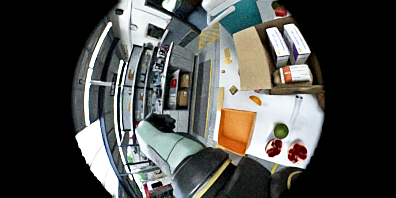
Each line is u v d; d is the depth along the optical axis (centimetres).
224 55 51.0
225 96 49.8
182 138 6.8
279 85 21.8
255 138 32.4
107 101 249.8
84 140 65.8
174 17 147.8
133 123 170.5
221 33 52.5
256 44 21.4
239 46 27.2
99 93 158.2
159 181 276.0
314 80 10.1
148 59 171.3
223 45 51.5
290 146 16.8
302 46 8.9
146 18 131.7
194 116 211.5
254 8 16.0
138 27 157.6
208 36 188.1
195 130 204.2
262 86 21.2
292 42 12.0
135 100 174.2
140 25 151.9
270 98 28.8
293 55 14.9
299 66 12.0
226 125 47.0
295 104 18.4
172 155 5.5
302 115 15.7
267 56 28.4
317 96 9.5
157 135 7.4
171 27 188.6
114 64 266.3
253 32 21.3
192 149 5.8
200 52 211.9
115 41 165.5
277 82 22.4
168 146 6.1
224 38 50.4
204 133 177.9
